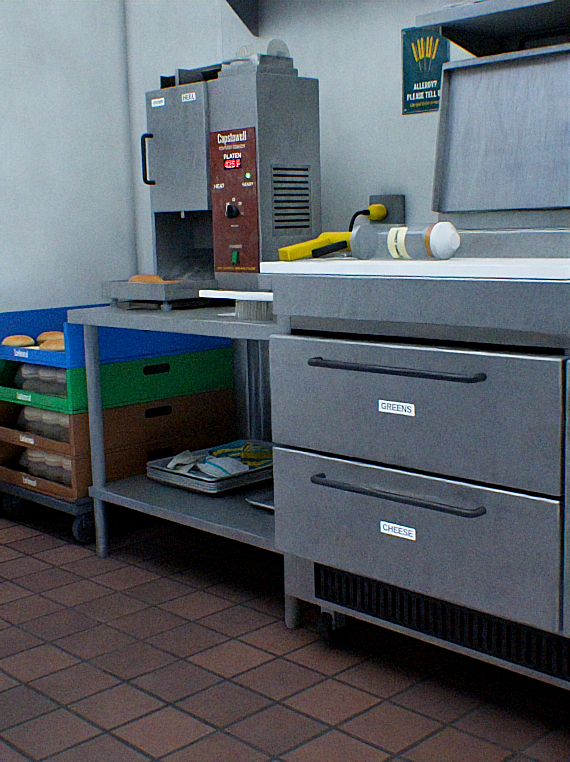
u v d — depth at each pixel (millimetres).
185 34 3639
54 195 3730
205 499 2920
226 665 2329
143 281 3033
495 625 1986
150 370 3322
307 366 2196
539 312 1768
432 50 2884
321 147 3237
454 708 2093
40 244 3707
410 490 2031
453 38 2569
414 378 1989
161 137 3070
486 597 1929
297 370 2220
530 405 1807
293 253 2251
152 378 3331
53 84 3688
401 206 3015
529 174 2481
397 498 2001
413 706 2107
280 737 1995
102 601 2753
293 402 2242
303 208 2942
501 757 1898
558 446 1778
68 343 3097
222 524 2671
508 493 1865
